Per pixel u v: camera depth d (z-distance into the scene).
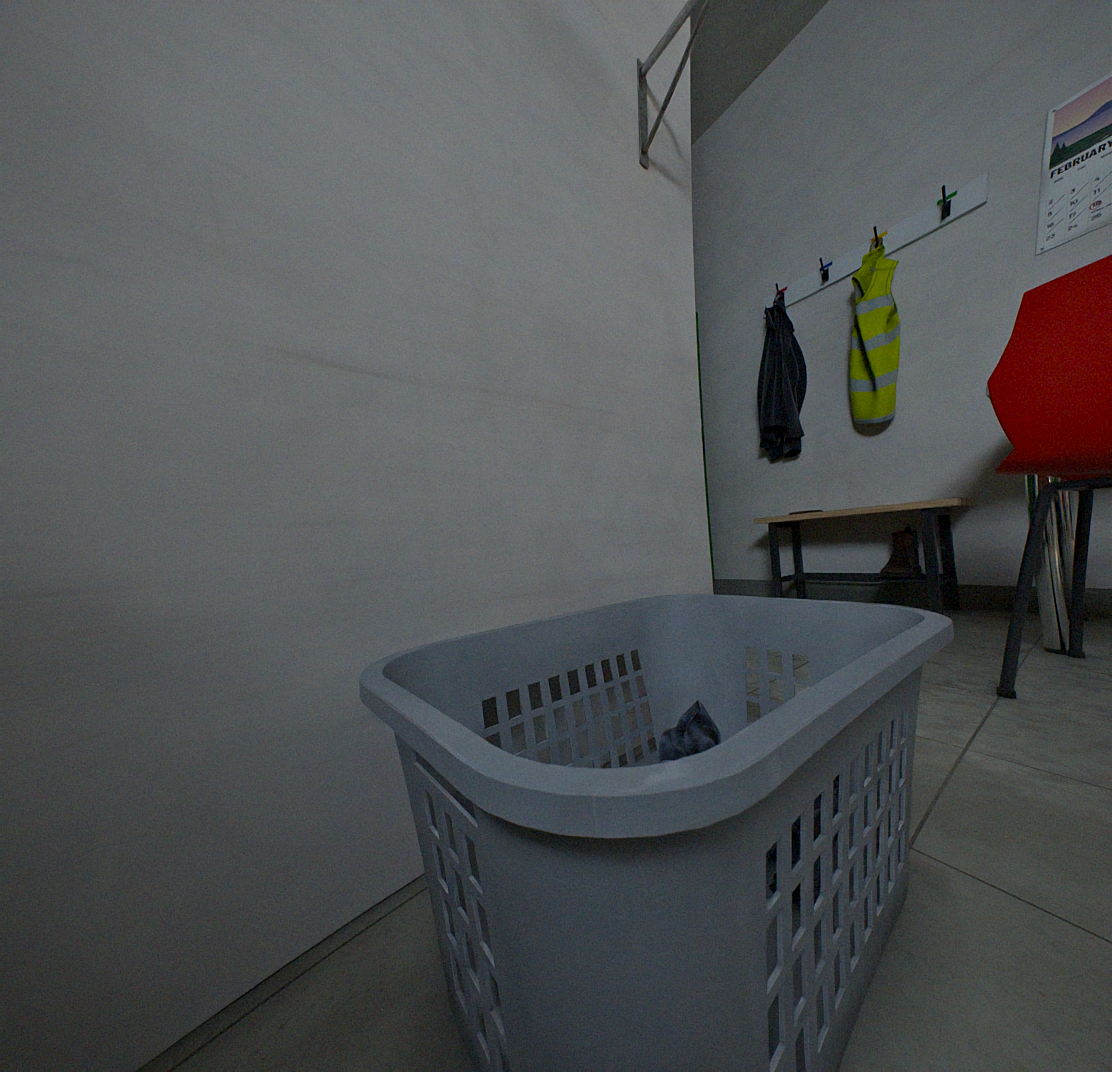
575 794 0.175
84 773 0.357
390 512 0.502
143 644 0.375
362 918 0.466
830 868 0.311
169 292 0.400
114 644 0.366
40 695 0.346
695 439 0.934
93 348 0.371
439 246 0.564
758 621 0.651
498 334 0.614
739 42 2.252
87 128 0.385
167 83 0.417
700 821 0.176
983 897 0.462
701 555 0.927
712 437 2.622
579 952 0.212
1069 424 0.883
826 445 2.159
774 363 2.184
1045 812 0.587
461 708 0.483
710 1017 0.220
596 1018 0.216
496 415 0.604
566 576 0.673
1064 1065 0.345
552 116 0.703
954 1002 0.373
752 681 1.057
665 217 0.891
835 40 2.150
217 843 0.400
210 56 0.437
